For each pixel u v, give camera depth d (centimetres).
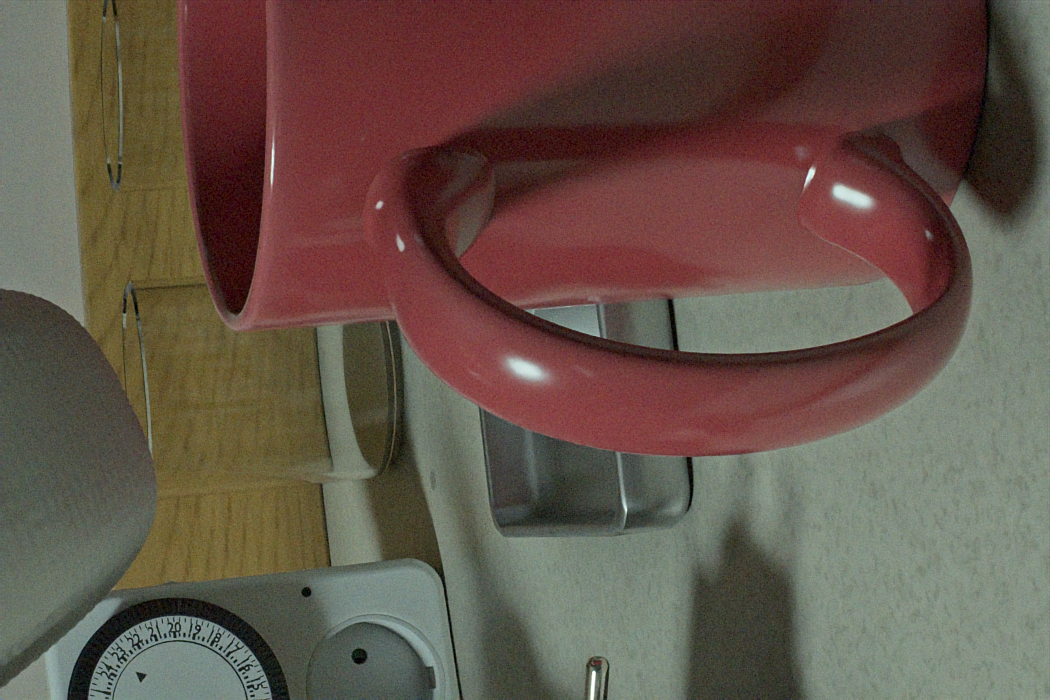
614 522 30.8
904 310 23.5
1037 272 20.3
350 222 18.9
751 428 17.4
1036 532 20.7
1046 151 19.9
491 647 44.6
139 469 9.6
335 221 18.8
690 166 20.0
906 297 20.4
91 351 9.7
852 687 25.7
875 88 20.3
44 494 8.3
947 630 23.0
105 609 45.0
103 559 8.8
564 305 22.4
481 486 44.2
